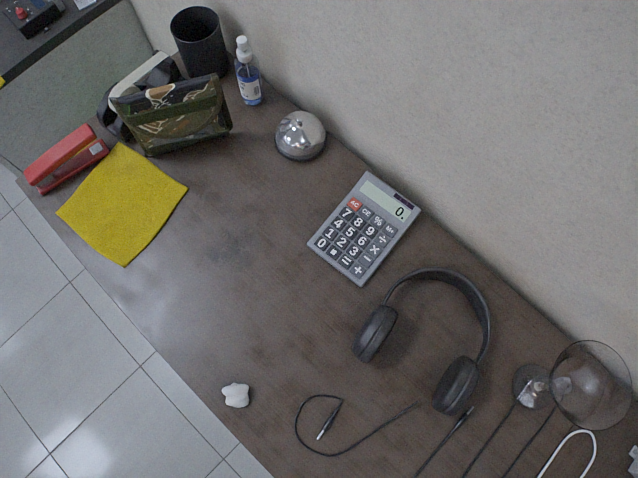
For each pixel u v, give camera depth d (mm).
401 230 649
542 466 561
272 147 708
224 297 630
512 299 634
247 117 726
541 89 369
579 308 564
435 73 454
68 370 1544
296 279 640
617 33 283
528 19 329
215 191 682
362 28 485
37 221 1727
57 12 913
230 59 764
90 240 651
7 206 1746
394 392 592
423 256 654
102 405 1508
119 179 685
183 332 613
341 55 554
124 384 1534
